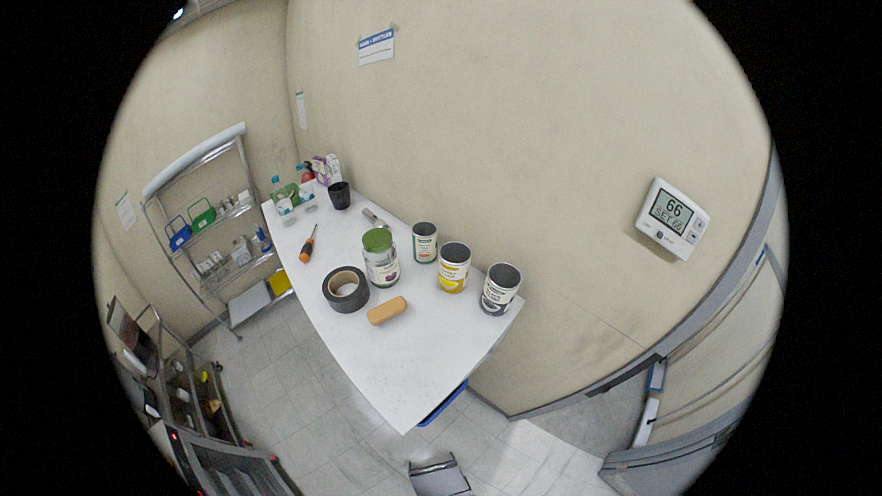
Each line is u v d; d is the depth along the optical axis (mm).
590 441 829
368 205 843
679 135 143
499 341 706
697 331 737
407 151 576
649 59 115
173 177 554
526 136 339
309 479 602
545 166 343
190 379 508
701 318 172
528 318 556
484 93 344
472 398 1227
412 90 449
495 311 474
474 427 1064
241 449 402
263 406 930
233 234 1286
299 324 1552
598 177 282
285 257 606
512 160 384
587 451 771
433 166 537
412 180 623
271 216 785
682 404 454
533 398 751
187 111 510
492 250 537
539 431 991
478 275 590
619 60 154
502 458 872
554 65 232
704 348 549
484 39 273
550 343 535
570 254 386
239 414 783
